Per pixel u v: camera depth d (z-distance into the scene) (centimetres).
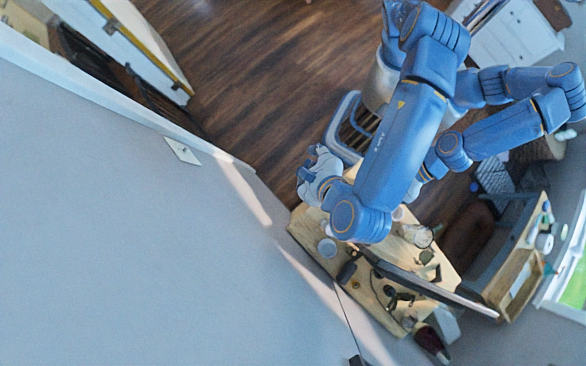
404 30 28.3
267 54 178.8
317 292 52.9
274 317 26.6
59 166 13.5
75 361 5.1
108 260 12.8
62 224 10.7
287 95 174.8
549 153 100.7
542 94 21.9
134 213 19.9
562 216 84.4
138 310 11.8
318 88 174.2
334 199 35.0
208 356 13.1
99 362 6.3
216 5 186.8
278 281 38.9
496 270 89.9
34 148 11.3
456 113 63.8
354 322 54.9
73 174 14.8
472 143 35.0
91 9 59.7
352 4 180.6
